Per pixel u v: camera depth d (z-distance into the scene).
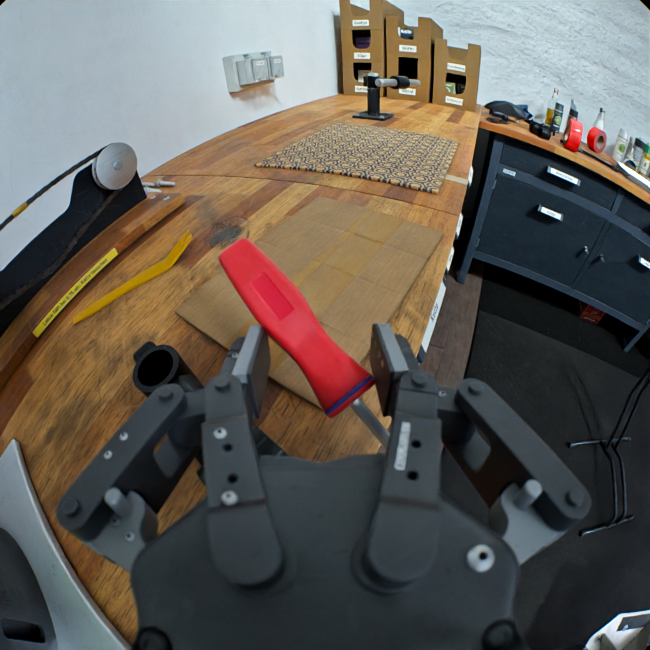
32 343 0.241
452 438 0.090
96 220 0.340
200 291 0.264
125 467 0.059
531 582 0.552
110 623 0.083
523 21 0.615
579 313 1.246
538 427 0.920
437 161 0.452
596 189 0.719
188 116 0.610
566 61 0.670
